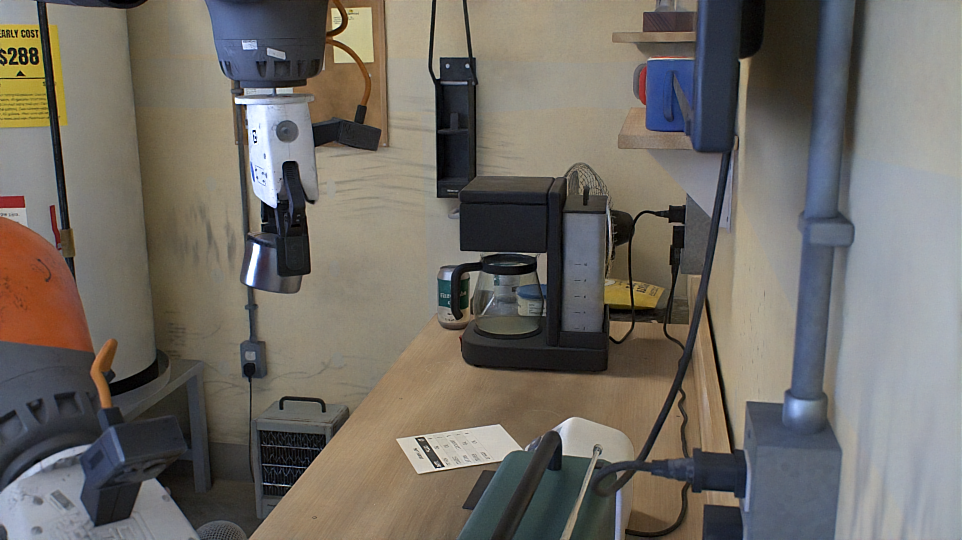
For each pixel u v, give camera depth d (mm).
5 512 544
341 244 3015
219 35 861
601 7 2707
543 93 2792
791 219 751
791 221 751
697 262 1990
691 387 1575
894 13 448
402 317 3035
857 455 490
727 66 491
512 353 1649
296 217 875
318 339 3106
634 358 1720
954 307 342
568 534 721
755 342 975
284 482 2916
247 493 3193
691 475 575
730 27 487
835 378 552
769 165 908
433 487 1224
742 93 1226
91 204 2592
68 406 588
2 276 617
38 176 2500
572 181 2677
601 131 2788
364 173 2947
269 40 846
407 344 3054
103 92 2582
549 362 1643
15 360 588
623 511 1039
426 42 2819
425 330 1893
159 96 3008
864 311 484
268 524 1131
